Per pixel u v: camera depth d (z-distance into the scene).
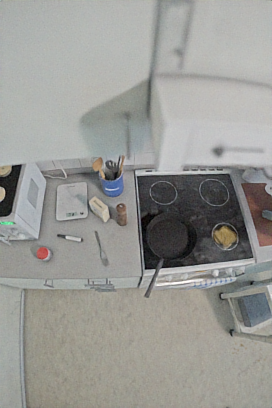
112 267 0.966
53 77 0.352
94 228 1.053
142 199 1.130
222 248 1.008
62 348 1.511
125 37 0.295
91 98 0.409
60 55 0.313
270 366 1.393
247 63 0.332
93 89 0.389
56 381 1.374
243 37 0.283
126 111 0.448
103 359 1.483
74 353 1.497
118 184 1.041
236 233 1.044
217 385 1.358
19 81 0.346
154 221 1.044
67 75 0.353
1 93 0.361
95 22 0.266
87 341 1.549
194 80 0.363
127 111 0.448
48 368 1.422
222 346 1.517
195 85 0.354
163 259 0.946
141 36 0.294
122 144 0.547
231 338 1.544
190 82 0.358
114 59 0.333
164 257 0.984
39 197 1.050
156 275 0.887
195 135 0.328
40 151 0.541
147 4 0.243
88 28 0.274
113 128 0.493
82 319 1.632
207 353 1.496
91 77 0.363
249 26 0.262
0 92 0.358
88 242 1.020
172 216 1.059
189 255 0.993
